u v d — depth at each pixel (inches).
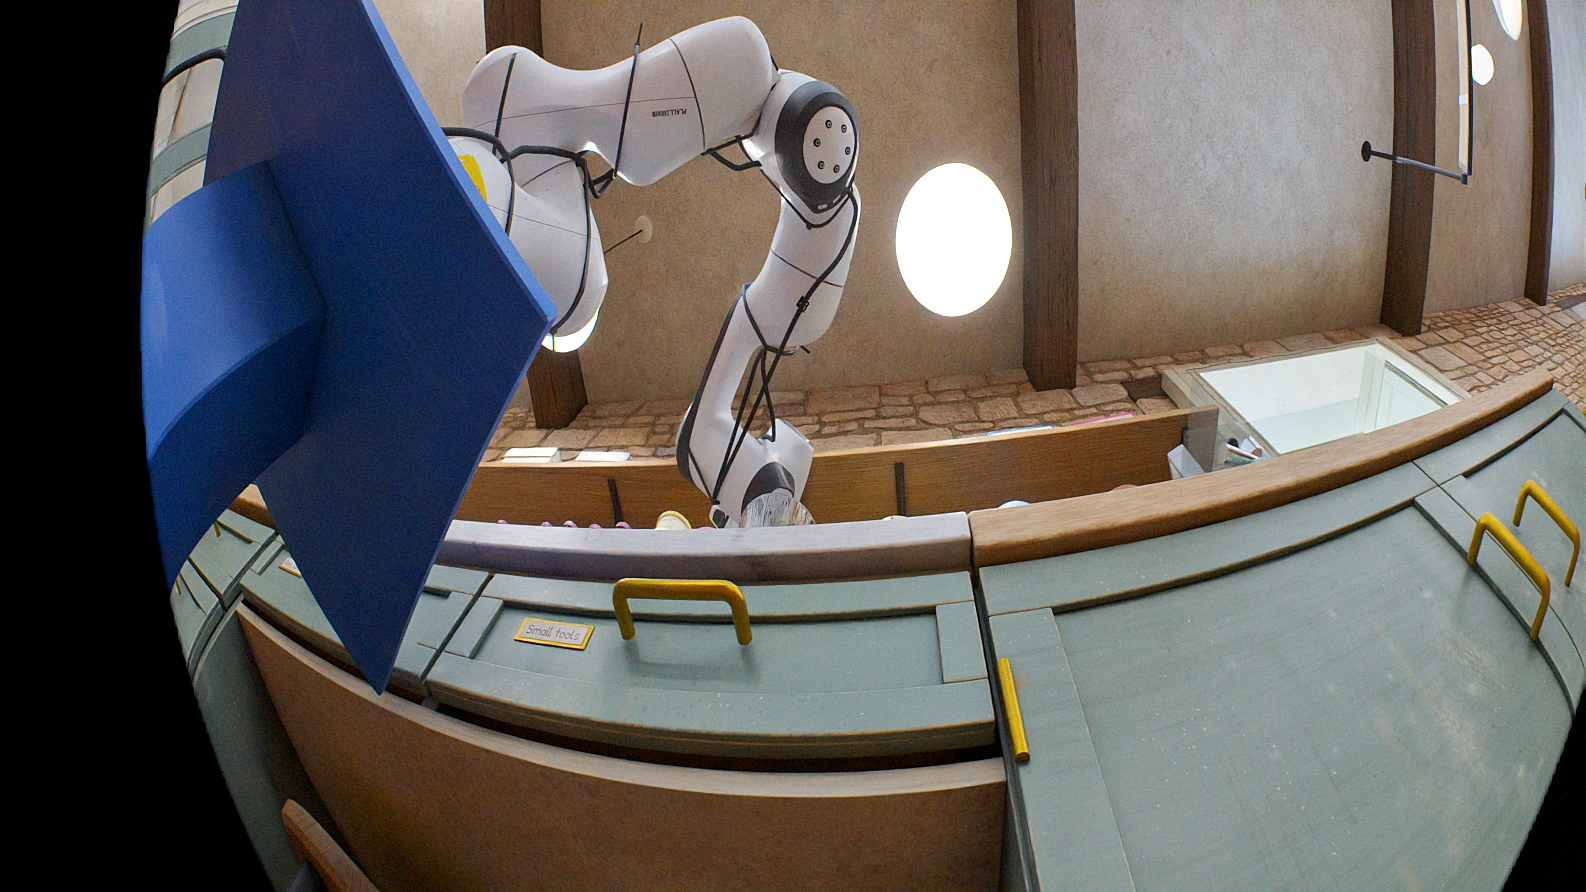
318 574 10.16
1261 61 90.37
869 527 17.41
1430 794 6.59
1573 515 9.19
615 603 13.90
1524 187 94.08
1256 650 12.01
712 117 23.58
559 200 20.25
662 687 13.16
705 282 98.56
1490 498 12.93
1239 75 91.09
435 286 8.45
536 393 93.50
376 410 9.00
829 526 17.58
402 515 9.56
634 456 85.56
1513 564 9.76
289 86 7.31
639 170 22.60
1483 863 3.91
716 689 13.18
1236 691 11.19
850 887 12.04
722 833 11.53
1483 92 88.92
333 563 10.02
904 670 13.55
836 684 13.30
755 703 12.54
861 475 60.96
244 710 9.88
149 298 2.61
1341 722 9.38
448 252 8.33
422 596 15.05
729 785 11.36
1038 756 10.76
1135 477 61.78
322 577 10.18
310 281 8.17
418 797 12.22
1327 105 91.86
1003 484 61.51
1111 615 14.19
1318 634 11.74
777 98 25.55
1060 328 92.05
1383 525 14.21
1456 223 97.03
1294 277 99.82
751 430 91.52
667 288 98.67
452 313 8.57
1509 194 94.80
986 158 94.60
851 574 16.86
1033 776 10.38
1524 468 13.11
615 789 11.26
